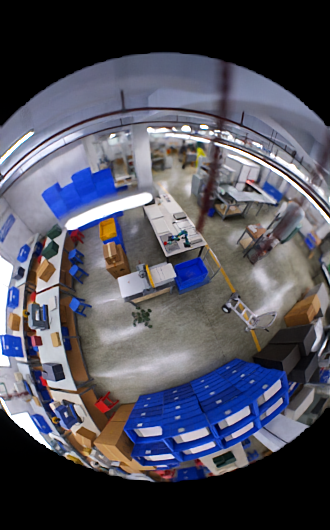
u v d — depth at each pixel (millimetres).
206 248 3563
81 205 3256
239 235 3836
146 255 3479
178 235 2381
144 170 3702
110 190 3309
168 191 5194
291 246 3673
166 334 2502
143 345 2383
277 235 549
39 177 2147
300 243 3798
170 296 2919
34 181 2116
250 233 2919
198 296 2898
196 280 2611
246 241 3482
